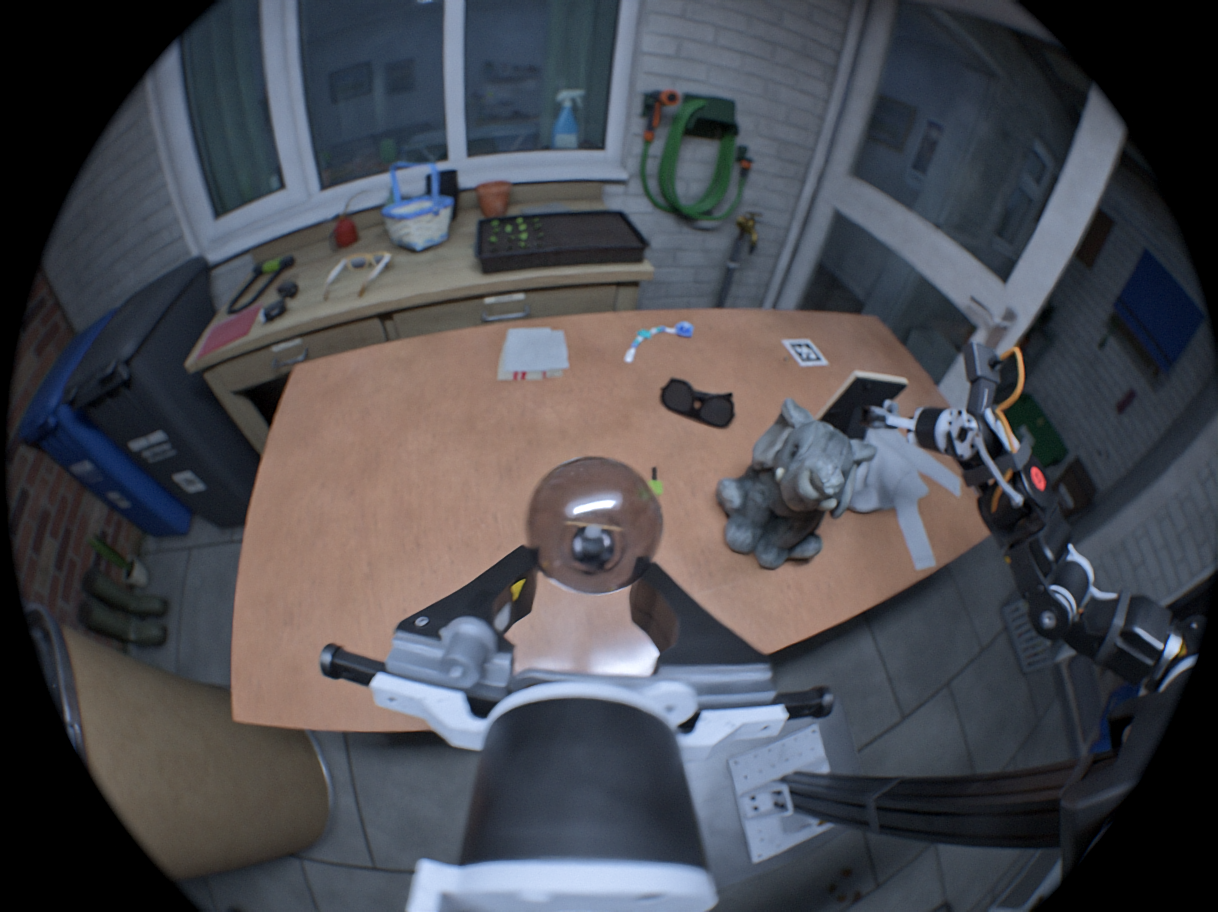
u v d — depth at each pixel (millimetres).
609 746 73
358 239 923
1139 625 108
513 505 564
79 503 567
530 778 64
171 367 627
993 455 300
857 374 544
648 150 1042
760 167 1156
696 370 770
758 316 923
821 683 1100
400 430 621
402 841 687
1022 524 273
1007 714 939
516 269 802
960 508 638
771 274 1597
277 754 596
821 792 406
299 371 688
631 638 471
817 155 1106
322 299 732
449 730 91
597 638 468
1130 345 920
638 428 668
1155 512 536
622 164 1110
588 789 61
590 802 58
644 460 631
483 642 109
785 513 493
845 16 594
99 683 176
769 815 485
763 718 107
